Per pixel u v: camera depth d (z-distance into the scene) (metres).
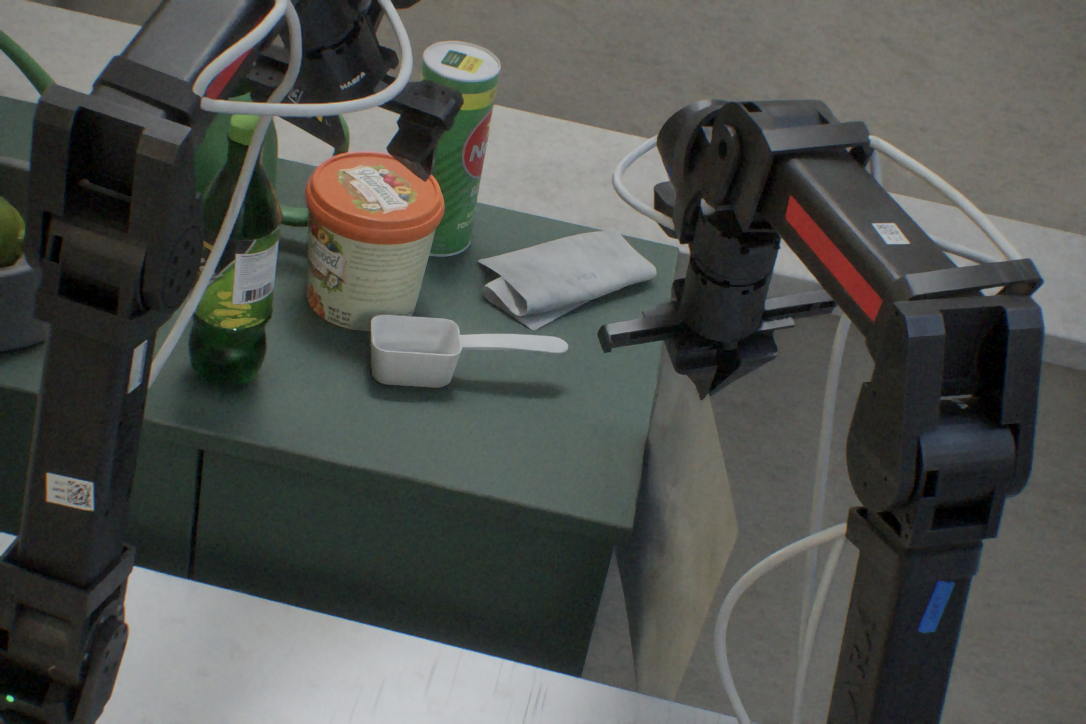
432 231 1.614
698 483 1.460
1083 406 1.889
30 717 1.237
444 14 2.470
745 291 1.324
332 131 1.461
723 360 1.410
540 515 1.510
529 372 1.642
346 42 1.325
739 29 2.421
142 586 1.430
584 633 1.590
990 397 1.120
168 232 1.088
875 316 1.099
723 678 1.215
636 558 1.634
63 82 1.902
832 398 1.211
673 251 1.828
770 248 1.280
